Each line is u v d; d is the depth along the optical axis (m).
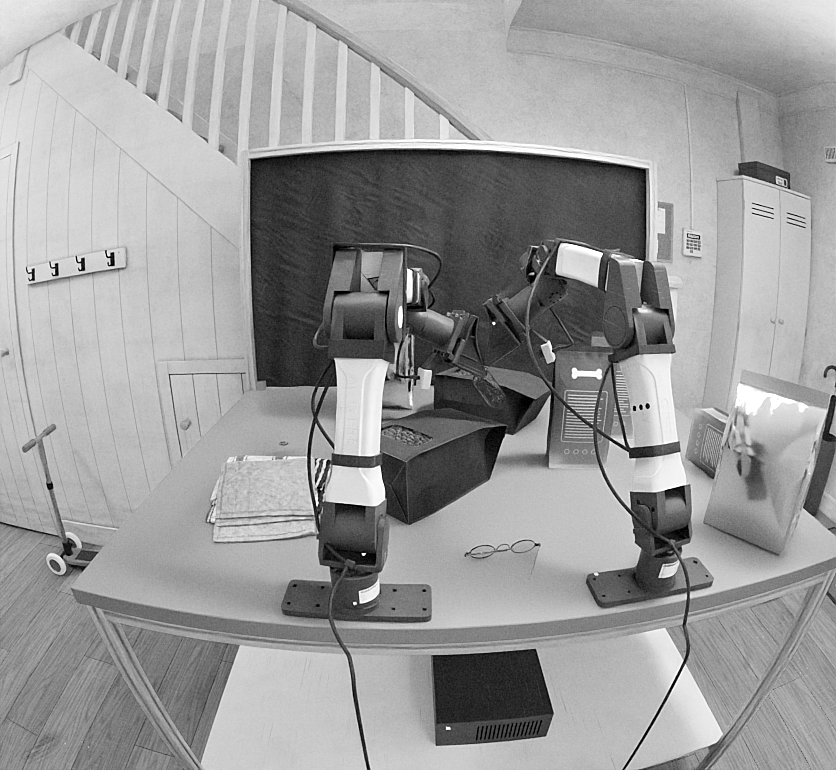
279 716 1.038
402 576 0.692
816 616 1.424
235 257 1.666
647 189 1.430
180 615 0.577
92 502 1.952
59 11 1.051
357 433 0.589
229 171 1.565
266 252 1.488
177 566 0.672
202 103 2.229
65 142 1.456
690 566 0.654
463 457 0.910
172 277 1.674
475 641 0.595
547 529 0.809
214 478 0.970
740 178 2.169
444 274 1.531
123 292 1.678
